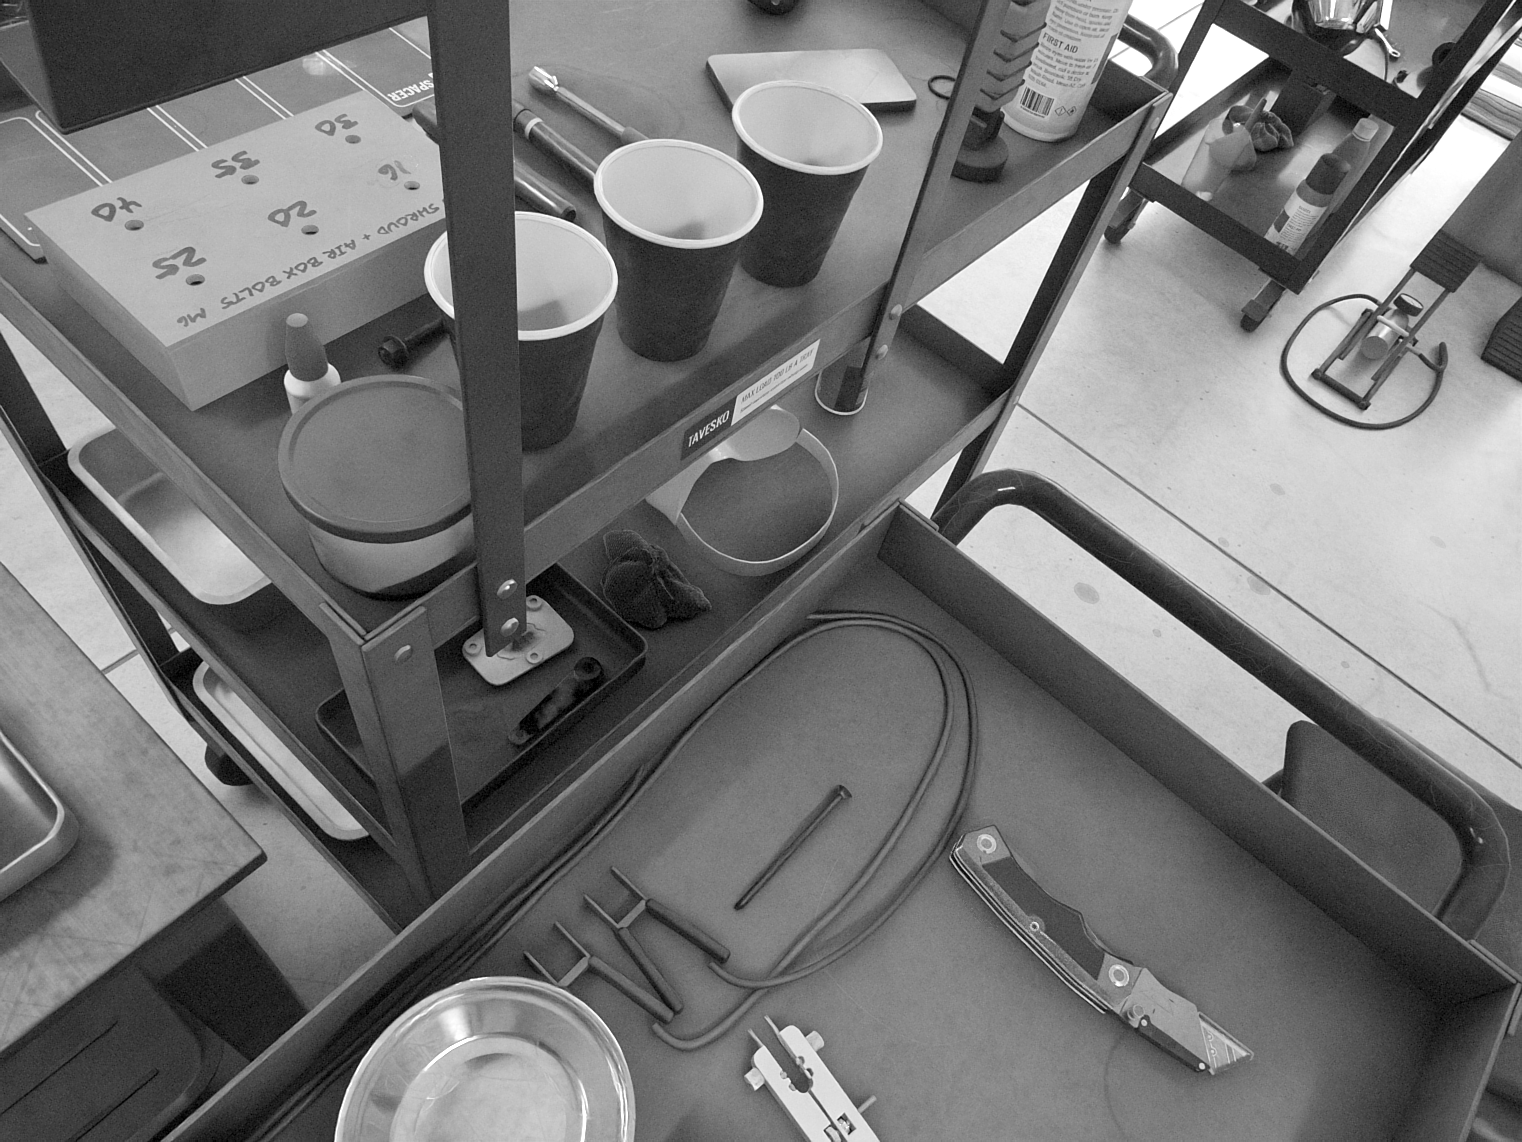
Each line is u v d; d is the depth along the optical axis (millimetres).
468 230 326
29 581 1367
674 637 893
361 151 612
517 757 779
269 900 1205
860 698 580
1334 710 574
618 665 866
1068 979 506
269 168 590
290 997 596
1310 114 2315
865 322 653
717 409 569
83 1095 902
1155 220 2303
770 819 531
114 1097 905
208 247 548
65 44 312
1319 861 538
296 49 379
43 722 433
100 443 828
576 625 880
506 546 470
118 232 543
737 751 549
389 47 745
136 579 800
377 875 1049
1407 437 2046
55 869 403
